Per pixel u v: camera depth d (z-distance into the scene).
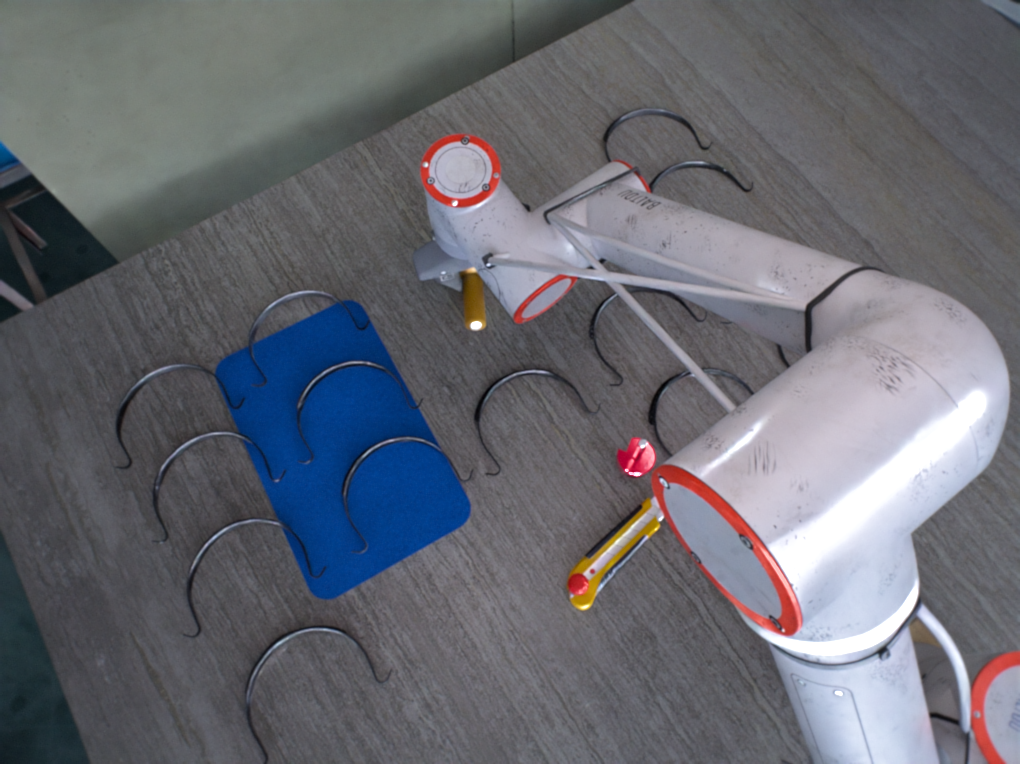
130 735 0.836
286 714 0.843
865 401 0.407
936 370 0.412
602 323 1.033
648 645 0.869
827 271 0.526
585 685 0.853
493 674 0.858
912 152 1.143
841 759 0.532
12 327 1.036
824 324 0.511
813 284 0.525
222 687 0.855
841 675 0.469
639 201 0.695
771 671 0.857
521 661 0.863
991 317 1.032
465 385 0.998
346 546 0.913
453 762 0.823
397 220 1.101
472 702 0.847
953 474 0.411
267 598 0.892
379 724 0.838
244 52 1.057
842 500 0.387
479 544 0.915
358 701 0.848
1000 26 1.241
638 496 0.937
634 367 1.006
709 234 0.614
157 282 1.063
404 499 0.935
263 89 1.126
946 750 0.636
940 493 0.412
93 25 0.912
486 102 1.188
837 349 0.442
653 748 0.827
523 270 0.719
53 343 1.026
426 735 0.834
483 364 1.010
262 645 0.872
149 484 0.948
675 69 1.211
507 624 0.879
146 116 1.050
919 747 0.527
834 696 0.485
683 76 1.205
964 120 1.166
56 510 0.936
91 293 1.057
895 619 0.433
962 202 1.106
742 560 0.407
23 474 0.954
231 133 1.157
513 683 0.854
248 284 1.061
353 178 1.132
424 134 1.163
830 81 1.199
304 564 0.905
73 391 0.999
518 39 1.349
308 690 0.853
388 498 0.936
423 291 1.054
